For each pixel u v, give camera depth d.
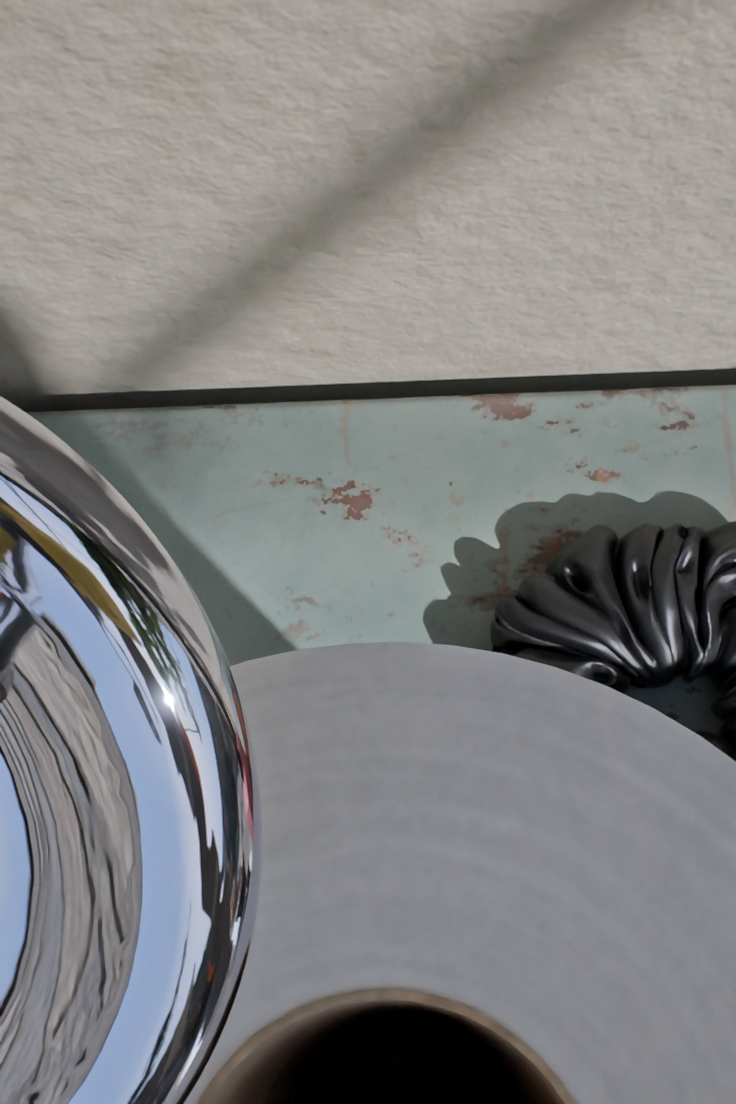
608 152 0.329
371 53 0.293
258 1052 0.150
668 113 0.315
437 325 0.409
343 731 0.153
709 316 0.407
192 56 0.293
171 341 0.414
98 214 0.349
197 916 0.087
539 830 0.149
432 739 0.153
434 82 0.303
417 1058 0.357
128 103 0.307
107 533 0.082
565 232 0.362
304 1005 0.143
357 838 0.149
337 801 0.151
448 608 0.398
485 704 0.154
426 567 0.403
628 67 0.300
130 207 0.346
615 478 0.410
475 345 0.421
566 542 0.404
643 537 0.377
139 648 0.083
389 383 0.445
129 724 0.084
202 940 0.087
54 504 0.081
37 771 0.085
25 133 0.316
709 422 0.415
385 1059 0.357
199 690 0.085
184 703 0.084
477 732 0.153
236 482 0.415
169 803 0.085
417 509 0.409
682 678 0.379
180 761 0.084
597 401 0.419
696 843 0.148
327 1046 0.270
